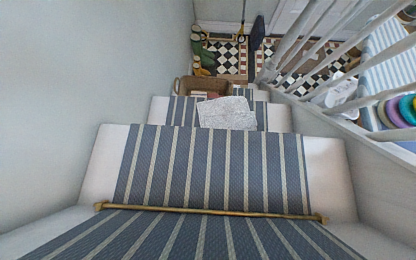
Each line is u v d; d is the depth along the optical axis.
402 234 0.220
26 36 0.196
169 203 0.280
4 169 0.183
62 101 0.248
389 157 0.237
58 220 0.224
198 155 0.307
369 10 1.186
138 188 0.286
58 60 0.238
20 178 0.199
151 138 0.315
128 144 0.311
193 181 0.292
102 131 0.323
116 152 0.311
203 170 0.299
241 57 1.412
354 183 0.302
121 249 0.168
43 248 0.161
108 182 0.293
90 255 0.156
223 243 0.190
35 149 0.214
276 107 0.579
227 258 0.165
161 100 0.577
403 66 0.363
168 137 0.317
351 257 0.178
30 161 0.209
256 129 0.536
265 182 0.295
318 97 1.168
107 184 0.292
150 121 0.551
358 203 0.291
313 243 0.201
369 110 0.328
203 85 0.757
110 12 0.341
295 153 0.313
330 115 0.393
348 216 0.285
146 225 0.221
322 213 0.286
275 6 1.204
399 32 0.396
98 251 0.162
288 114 0.571
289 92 0.633
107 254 0.159
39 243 0.173
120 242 0.179
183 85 0.717
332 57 0.392
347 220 0.283
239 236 0.208
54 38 0.230
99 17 0.311
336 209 0.288
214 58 1.374
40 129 0.219
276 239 0.206
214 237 0.202
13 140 0.190
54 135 0.238
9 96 0.184
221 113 0.556
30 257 0.147
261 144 0.317
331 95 1.306
